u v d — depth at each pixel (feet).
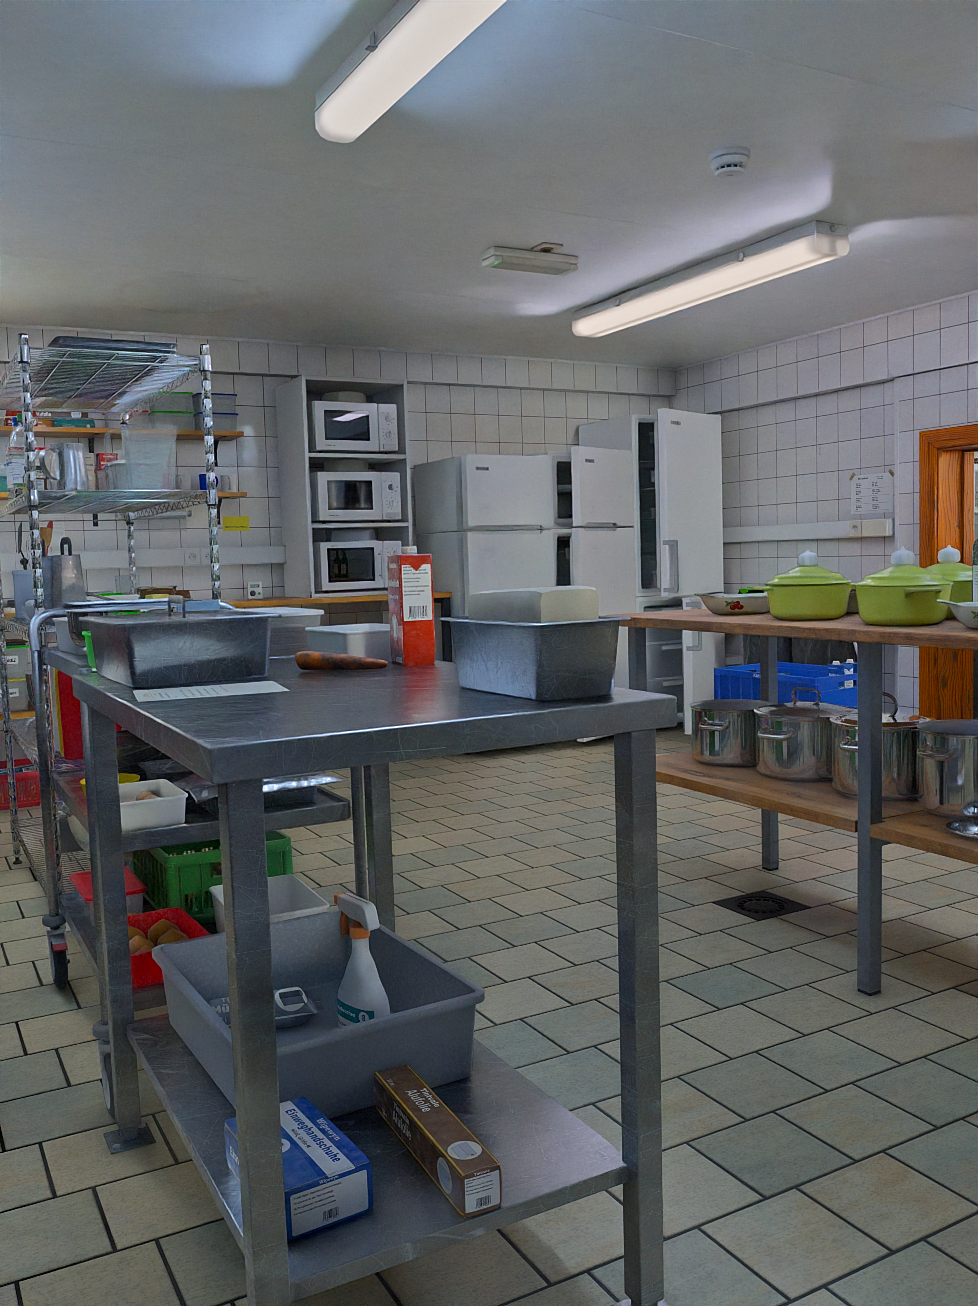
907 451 17.956
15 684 17.304
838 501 19.556
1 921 10.815
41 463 9.697
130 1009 6.491
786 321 18.405
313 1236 4.378
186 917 7.838
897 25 7.960
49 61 8.111
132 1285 5.227
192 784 7.412
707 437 20.672
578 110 9.374
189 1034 6.054
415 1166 4.871
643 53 8.323
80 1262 5.420
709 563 20.877
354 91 8.146
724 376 21.497
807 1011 8.130
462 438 20.807
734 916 10.311
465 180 11.046
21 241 12.548
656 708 4.562
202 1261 5.400
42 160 10.085
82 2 7.275
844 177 11.266
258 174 10.665
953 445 17.115
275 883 8.380
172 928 7.596
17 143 9.648
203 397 9.886
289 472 18.655
